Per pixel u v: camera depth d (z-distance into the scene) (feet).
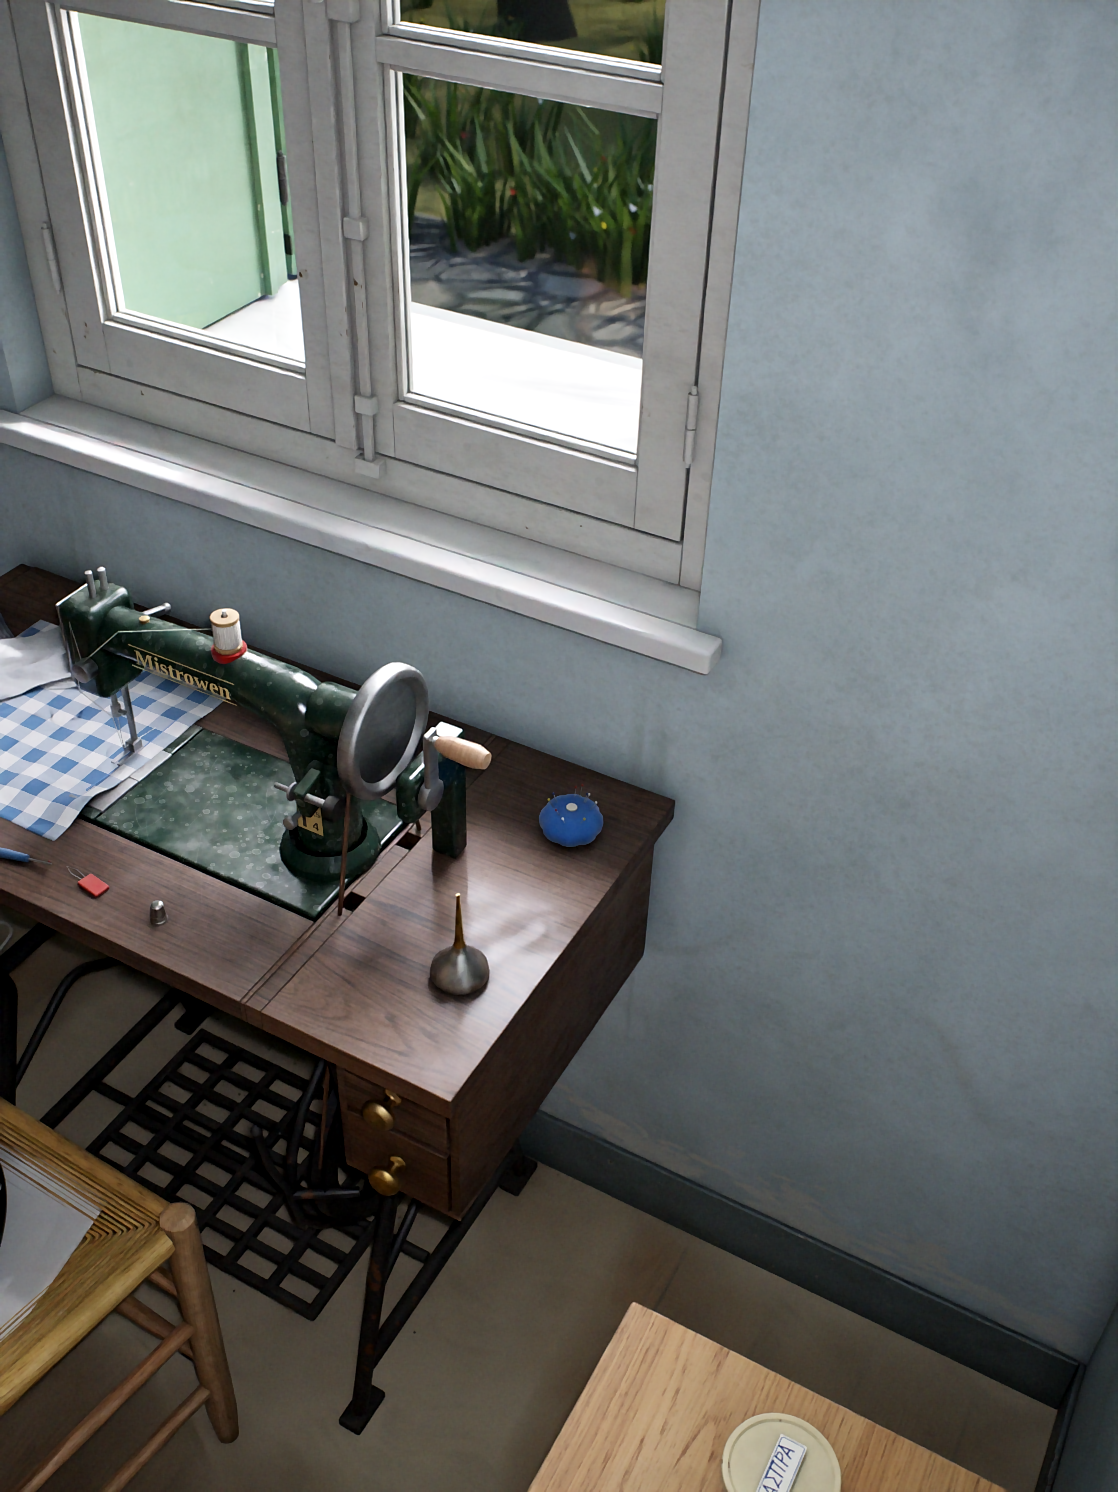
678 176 4.204
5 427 5.786
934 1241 5.939
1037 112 3.477
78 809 5.078
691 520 4.831
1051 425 3.873
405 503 5.391
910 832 4.848
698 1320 6.391
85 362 5.816
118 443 5.694
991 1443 6.002
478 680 5.440
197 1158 6.565
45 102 5.187
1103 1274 5.564
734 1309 6.433
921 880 4.938
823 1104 5.808
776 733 4.893
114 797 5.157
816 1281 6.437
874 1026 5.429
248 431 5.589
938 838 4.806
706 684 4.923
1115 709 4.238
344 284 4.949
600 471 4.902
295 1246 6.239
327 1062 5.035
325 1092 5.096
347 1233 6.321
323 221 4.844
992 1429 6.047
